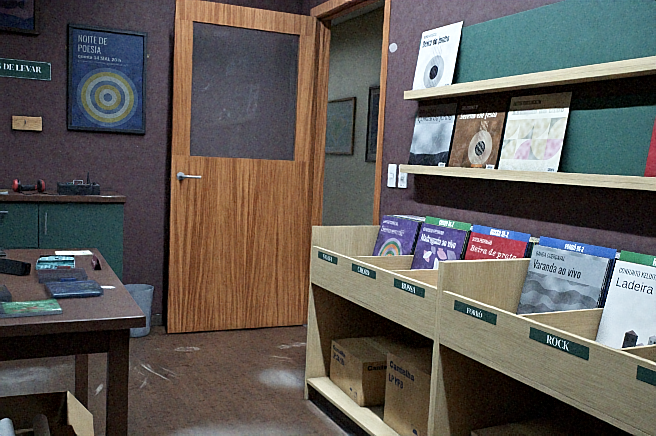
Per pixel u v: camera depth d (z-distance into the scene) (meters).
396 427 2.514
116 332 1.626
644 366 1.411
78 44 3.909
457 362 2.147
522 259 2.235
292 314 4.426
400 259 2.836
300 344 4.017
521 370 1.758
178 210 4.039
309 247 4.471
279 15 4.169
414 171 3.058
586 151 2.218
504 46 2.597
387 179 3.448
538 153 2.380
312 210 4.438
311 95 4.314
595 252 2.015
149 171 4.183
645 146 2.008
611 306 1.905
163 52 4.142
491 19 2.687
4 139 3.801
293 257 4.385
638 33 2.032
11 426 1.974
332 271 2.829
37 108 3.860
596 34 2.181
